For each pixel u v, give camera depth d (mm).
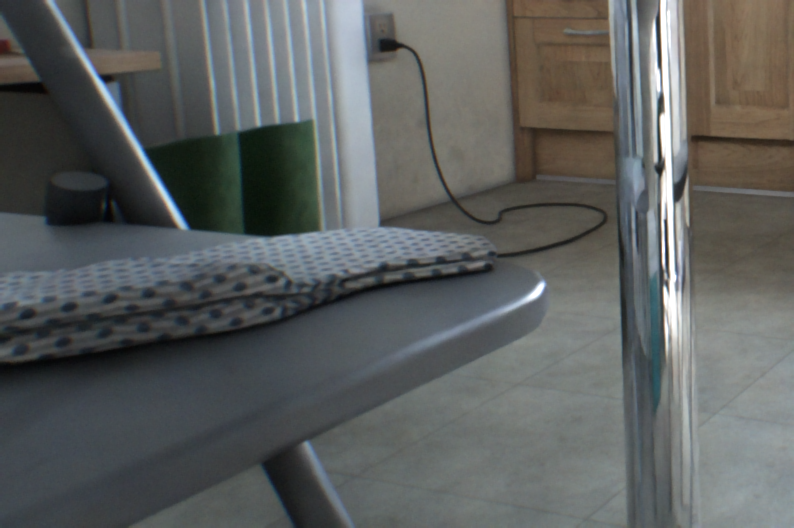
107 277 413
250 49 1980
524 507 1276
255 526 1261
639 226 594
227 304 405
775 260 2279
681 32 587
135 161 597
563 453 1409
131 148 598
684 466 619
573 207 2810
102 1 1976
